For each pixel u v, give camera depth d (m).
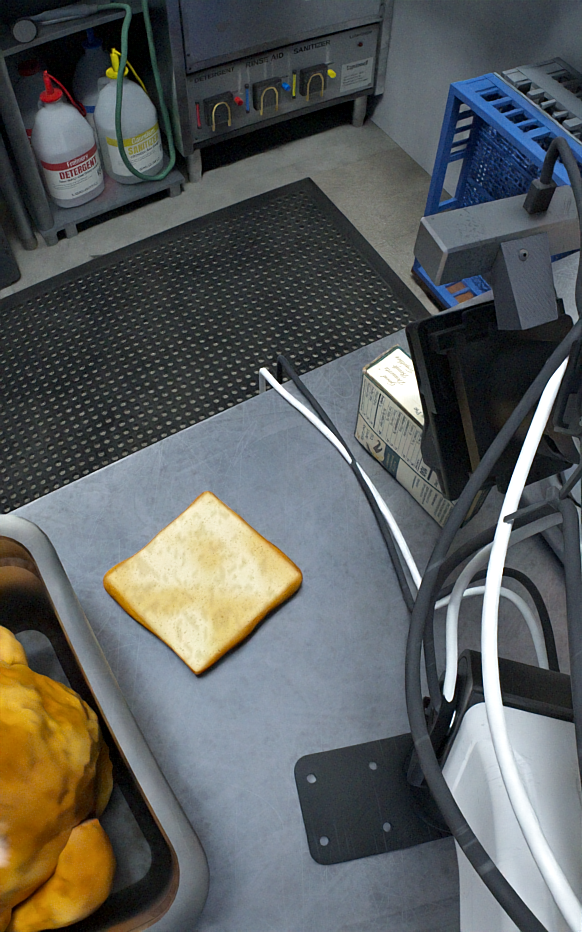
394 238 1.778
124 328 1.634
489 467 0.275
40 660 0.480
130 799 0.435
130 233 1.797
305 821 0.421
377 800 0.426
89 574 0.512
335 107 2.051
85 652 0.385
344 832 0.417
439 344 0.359
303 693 0.470
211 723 0.461
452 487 0.396
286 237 1.768
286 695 0.470
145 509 0.536
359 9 1.617
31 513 0.535
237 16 1.487
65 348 1.611
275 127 2.004
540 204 0.326
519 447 0.365
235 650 0.485
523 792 0.191
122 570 0.495
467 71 1.554
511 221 0.328
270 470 0.550
